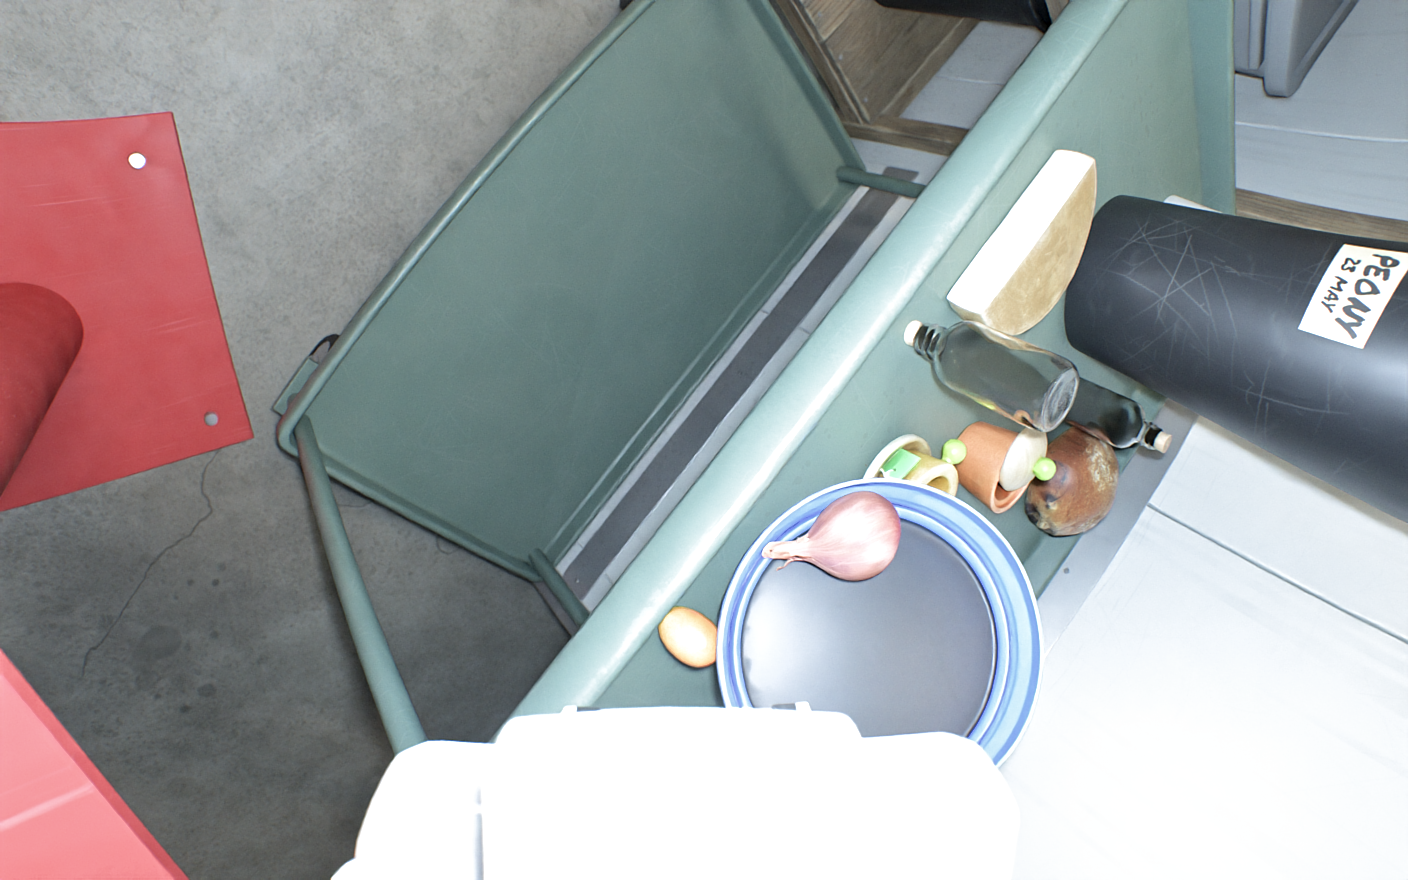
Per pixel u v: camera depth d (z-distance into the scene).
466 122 0.931
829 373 0.341
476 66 0.903
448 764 0.214
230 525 0.946
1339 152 0.737
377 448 0.841
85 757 0.234
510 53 0.922
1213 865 0.511
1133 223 0.464
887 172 1.169
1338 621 0.542
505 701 1.425
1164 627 0.629
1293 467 0.622
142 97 0.680
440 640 1.265
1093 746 0.614
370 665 0.453
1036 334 0.503
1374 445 0.341
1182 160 0.558
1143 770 0.578
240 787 1.113
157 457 0.835
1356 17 0.808
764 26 0.907
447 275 0.809
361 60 0.811
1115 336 0.480
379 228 0.921
